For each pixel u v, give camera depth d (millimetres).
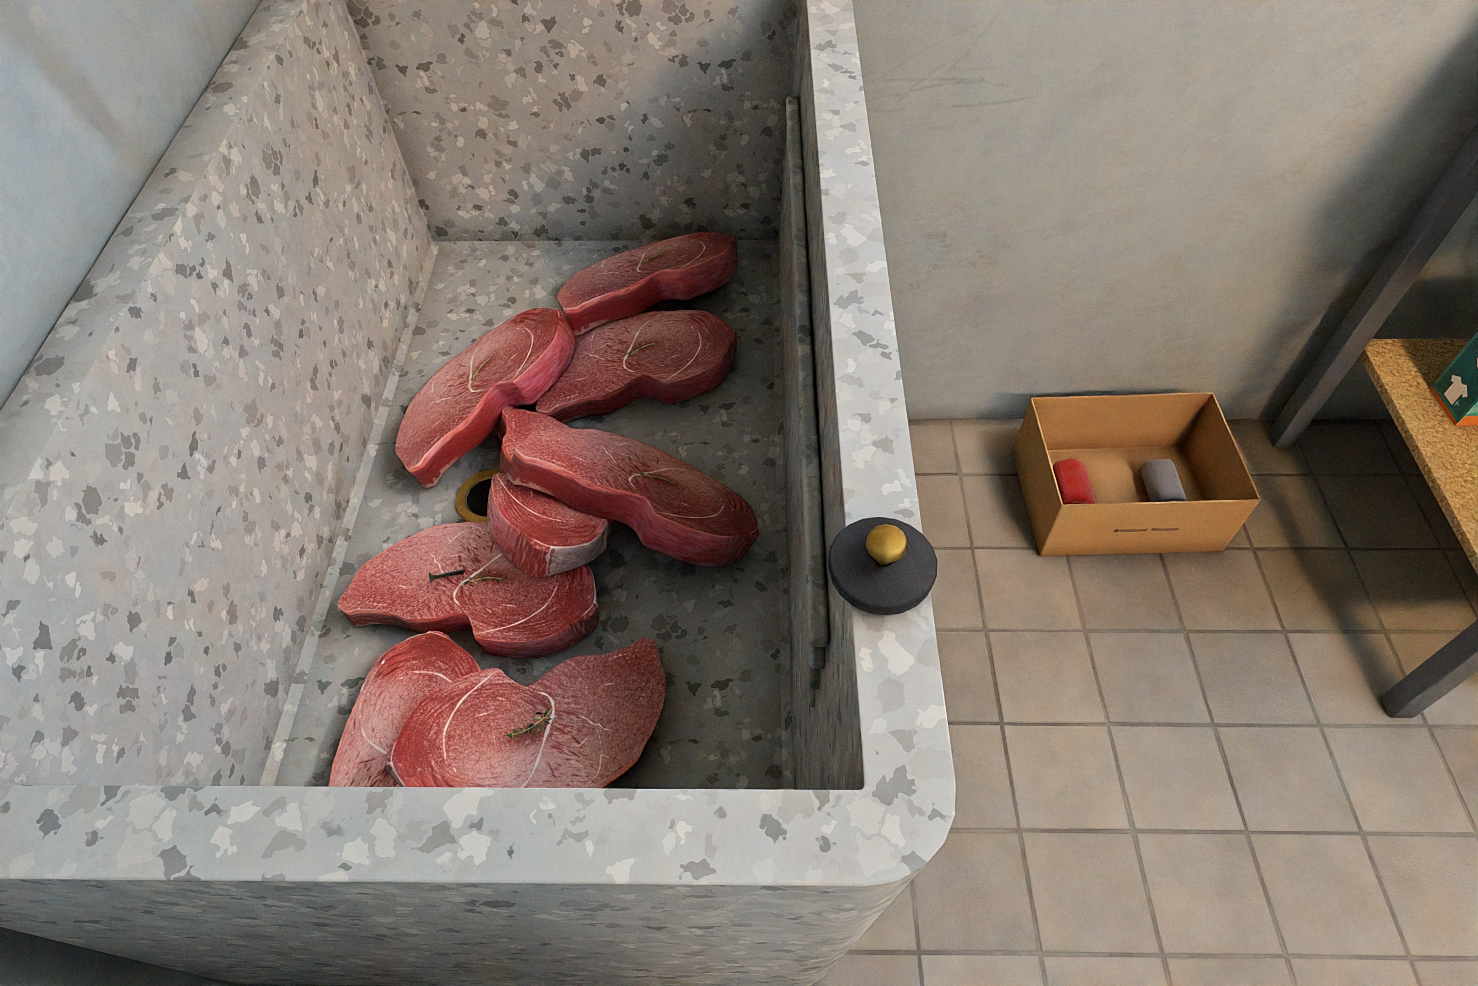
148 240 681
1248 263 1412
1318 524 1552
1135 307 1484
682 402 1036
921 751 443
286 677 826
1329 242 1380
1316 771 1305
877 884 409
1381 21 1121
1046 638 1434
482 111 1065
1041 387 1633
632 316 1066
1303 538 1536
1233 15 1118
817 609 579
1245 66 1168
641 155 1104
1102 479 1609
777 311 1117
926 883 1225
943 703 458
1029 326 1519
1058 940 1181
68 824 429
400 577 864
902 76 1183
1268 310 1486
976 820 1271
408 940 547
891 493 534
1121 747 1330
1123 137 1248
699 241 1118
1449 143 1249
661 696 793
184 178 726
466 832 424
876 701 459
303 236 879
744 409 1028
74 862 419
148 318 661
